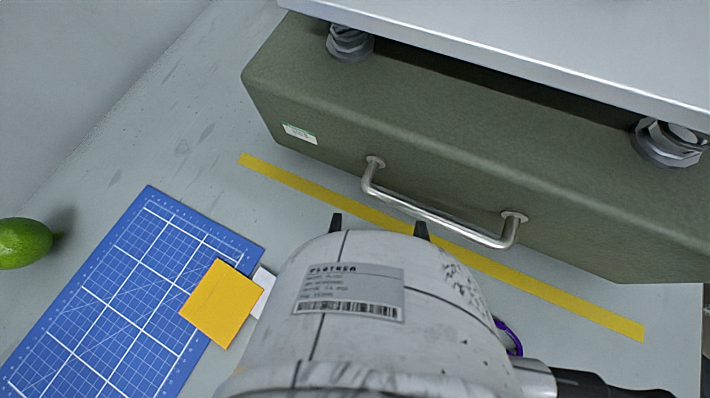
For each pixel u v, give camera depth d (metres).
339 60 0.200
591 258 0.206
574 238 0.191
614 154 0.163
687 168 0.158
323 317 0.059
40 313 0.262
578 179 0.158
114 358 0.243
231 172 0.310
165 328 0.250
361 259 0.073
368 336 0.053
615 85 0.117
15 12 0.258
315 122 0.211
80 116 0.343
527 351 0.231
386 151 0.202
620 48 0.123
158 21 0.383
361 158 0.232
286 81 0.197
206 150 0.322
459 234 0.195
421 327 0.056
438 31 0.133
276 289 0.077
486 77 0.190
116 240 0.284
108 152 0.329
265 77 0.200
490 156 0.167
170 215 0.291
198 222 0.287
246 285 0.258
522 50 0.126
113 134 0.338
